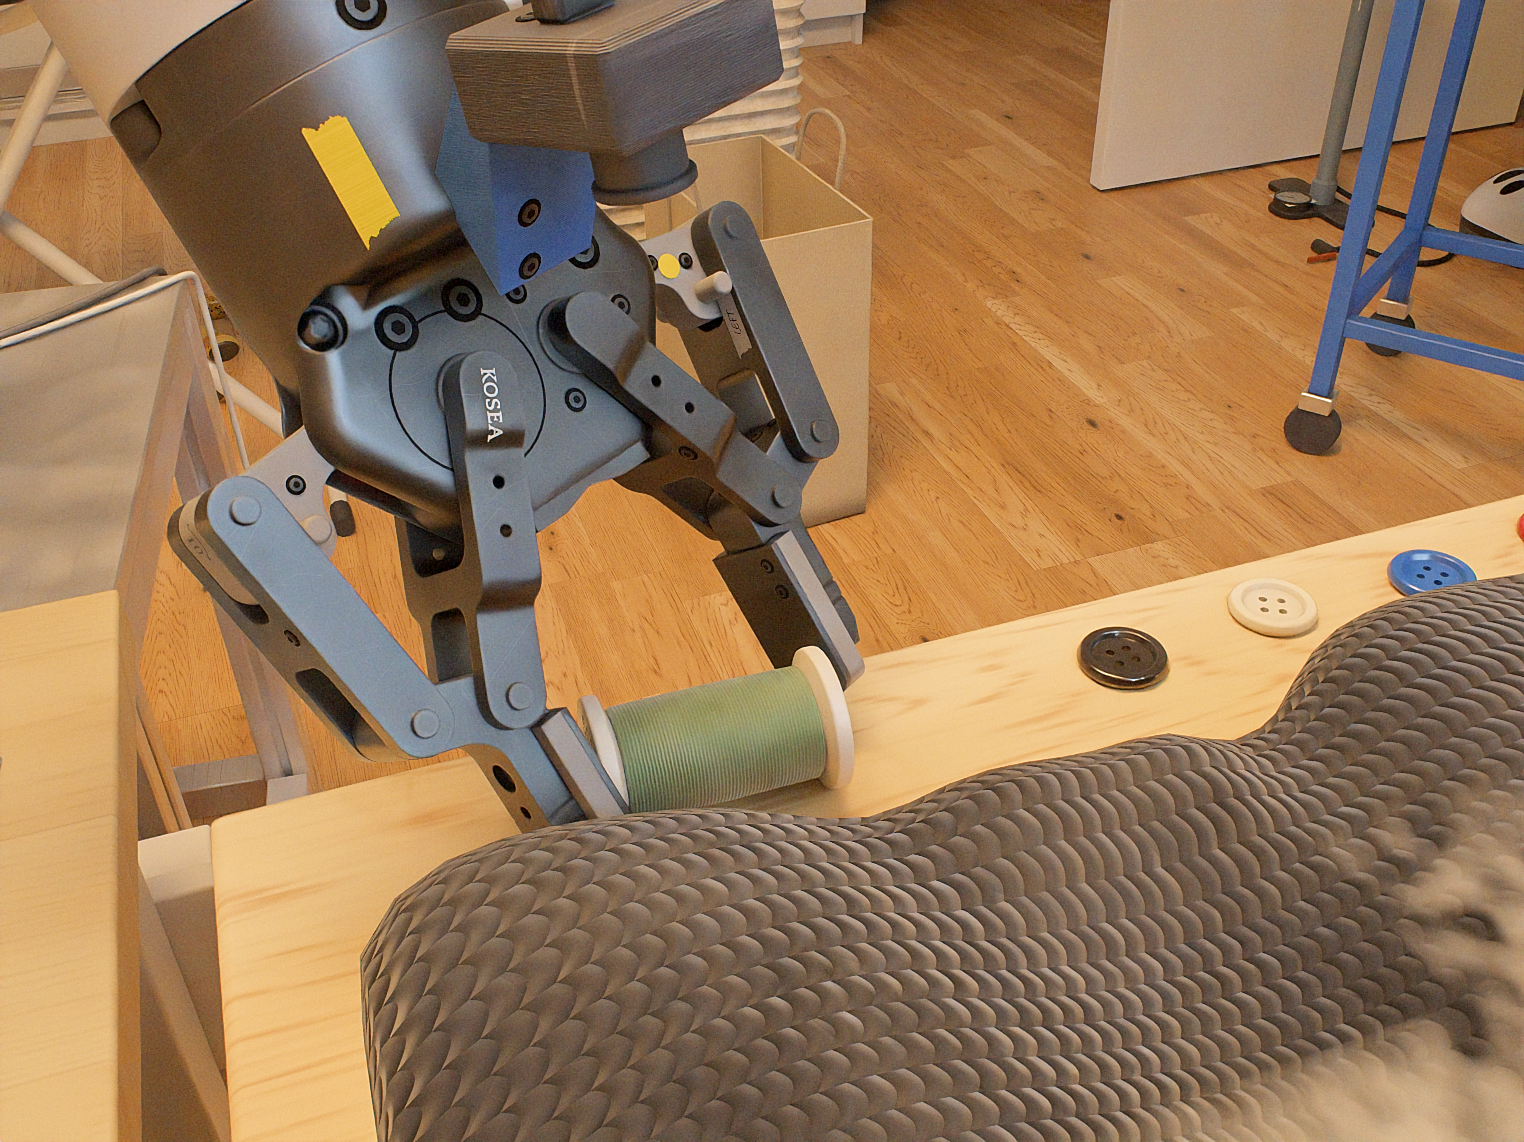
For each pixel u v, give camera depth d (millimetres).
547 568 1804
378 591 1773
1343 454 1979
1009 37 3578
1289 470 1949
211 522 240
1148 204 2703
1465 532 392
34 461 863
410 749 255
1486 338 2243
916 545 1827
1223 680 345
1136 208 2689
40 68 1642
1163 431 2039
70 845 422
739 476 306
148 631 1719
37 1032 370
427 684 258
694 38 206
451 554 290
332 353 257
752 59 215
